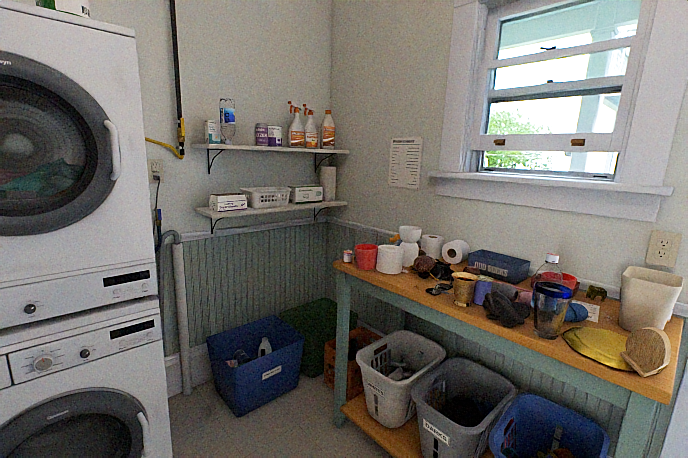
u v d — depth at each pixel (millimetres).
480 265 1435
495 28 1525
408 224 1916
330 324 2469
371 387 1566
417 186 1836
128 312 1088
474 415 1414
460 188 1635
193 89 1692
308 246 2391
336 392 1689
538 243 1420
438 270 1397
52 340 964
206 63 1711
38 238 904
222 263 1966
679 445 1149
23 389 941
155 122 1605
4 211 830
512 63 1454
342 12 2103
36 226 862
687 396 1119
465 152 1629
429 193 1789
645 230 1162
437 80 1677
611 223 1229
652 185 1119
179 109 1620
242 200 1775
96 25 904
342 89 2184
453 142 1633
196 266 1863
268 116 2000
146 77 1547
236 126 1878
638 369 790
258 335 2139
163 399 1219
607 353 845
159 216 1621
